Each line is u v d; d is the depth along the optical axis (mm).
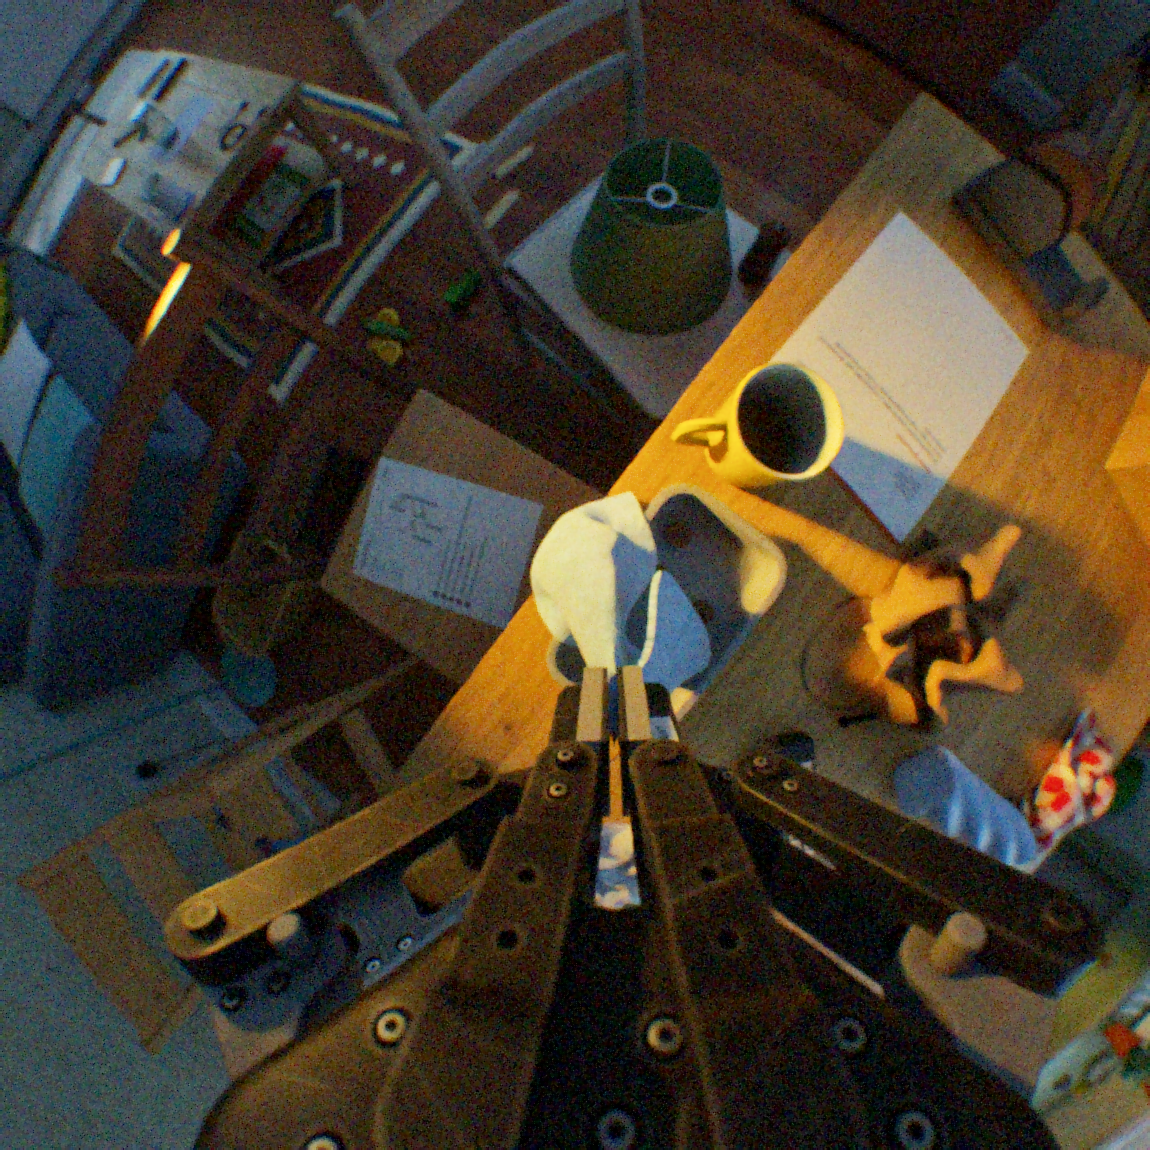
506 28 963
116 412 290
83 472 601
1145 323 271
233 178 751
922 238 304
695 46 917
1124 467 277
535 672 382
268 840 661
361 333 1118
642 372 634
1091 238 496
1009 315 301
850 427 334
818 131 919
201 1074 417
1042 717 335
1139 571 304
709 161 421
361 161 1057
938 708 297
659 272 502
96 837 470
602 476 1096
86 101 1136
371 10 983
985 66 629
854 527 343
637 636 367
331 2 987
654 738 87
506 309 793
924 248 305
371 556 683
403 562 679
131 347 1054
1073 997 447
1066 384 299
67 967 398
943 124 281
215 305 315
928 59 730
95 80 1119
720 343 617
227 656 1249
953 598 278
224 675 1261
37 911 426
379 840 56
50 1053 270
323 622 1215
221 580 500
